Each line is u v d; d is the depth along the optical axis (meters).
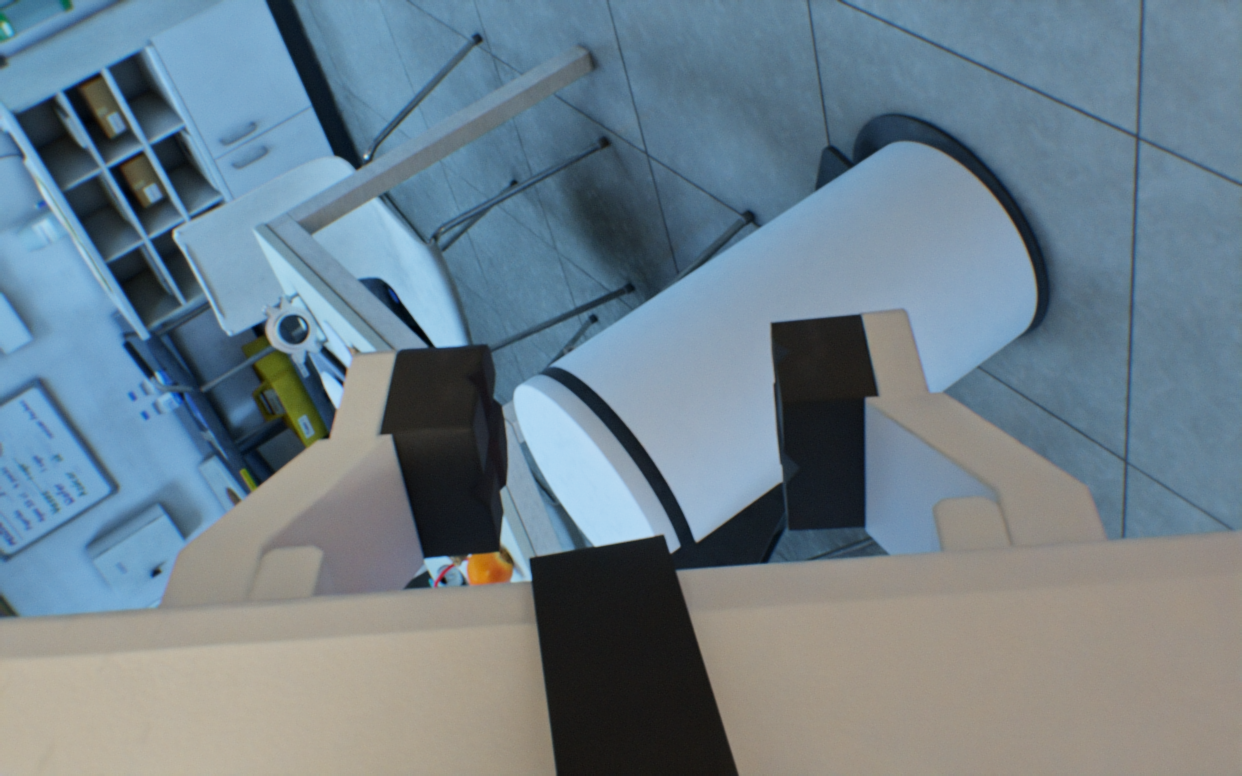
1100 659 0.104
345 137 4.857
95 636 0.116
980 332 2.042
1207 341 1.863
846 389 0.146
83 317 4.945
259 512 0.138
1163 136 1.716
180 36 4.293
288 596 0.128
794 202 2.558
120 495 5.392
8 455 5.027
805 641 0.107
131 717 0.108
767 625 0.109
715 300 1.949
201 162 4.575
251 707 0.108
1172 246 1.814
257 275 3.387
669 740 0.094
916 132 2.106
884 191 2.034
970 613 0.108
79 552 5.411
